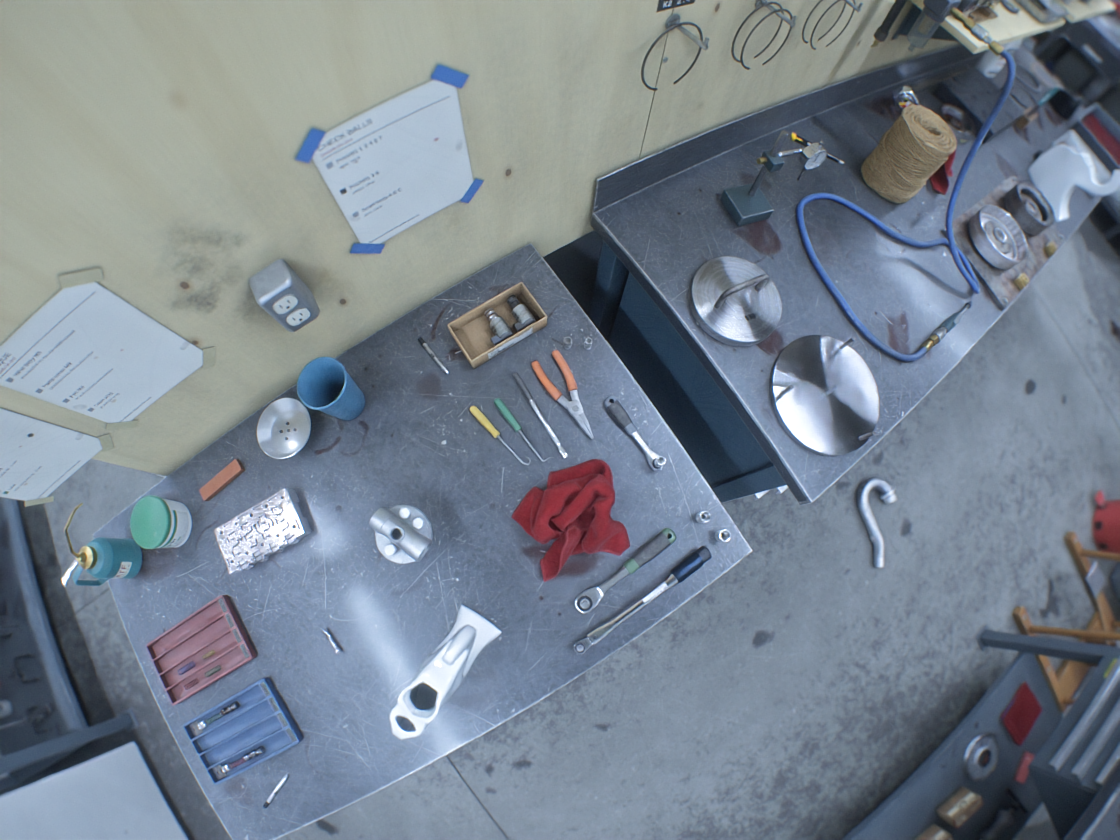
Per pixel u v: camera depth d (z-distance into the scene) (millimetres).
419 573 755
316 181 502
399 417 818
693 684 1504
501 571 757
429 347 843
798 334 861
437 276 829
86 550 639
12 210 280
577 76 579
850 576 1587
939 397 1760
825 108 1013
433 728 693
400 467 797
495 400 812
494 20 437
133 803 1173
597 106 655
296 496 779
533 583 753
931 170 825
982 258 908
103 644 1486
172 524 709
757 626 1550
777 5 586
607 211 922
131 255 412
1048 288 1928
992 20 685
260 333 664
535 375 836
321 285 665
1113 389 1788
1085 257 2004
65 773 1010
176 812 1331
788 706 1476
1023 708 1222
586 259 1329
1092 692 888
